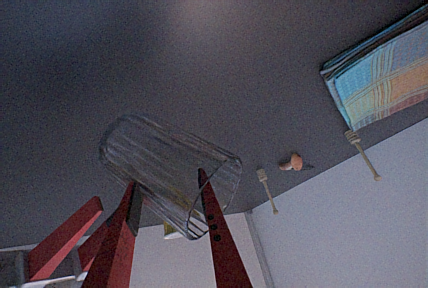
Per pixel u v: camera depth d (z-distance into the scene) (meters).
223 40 0.204
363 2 0.203
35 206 0.432
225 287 0.086
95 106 0.239
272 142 0.427
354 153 0.619
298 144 0.466
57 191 0.397
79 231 0.181
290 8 0.192
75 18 0.160
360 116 0.386
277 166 0.562
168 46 0.196
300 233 0.795
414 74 0.308
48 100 0.218
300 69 0.263
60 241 0.186
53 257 0.184
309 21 0.208
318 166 0.651
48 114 0.233
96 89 0.219
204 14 0.179
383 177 0.576
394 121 0.478
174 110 0.275
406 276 0.534
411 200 0.527
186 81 0.238
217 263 0.095
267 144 0.430
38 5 0.148
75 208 0.492
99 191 0.441
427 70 0.309
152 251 0.798
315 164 0.625
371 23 0.227
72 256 0.234
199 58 0.215
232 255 0.097
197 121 0.308
